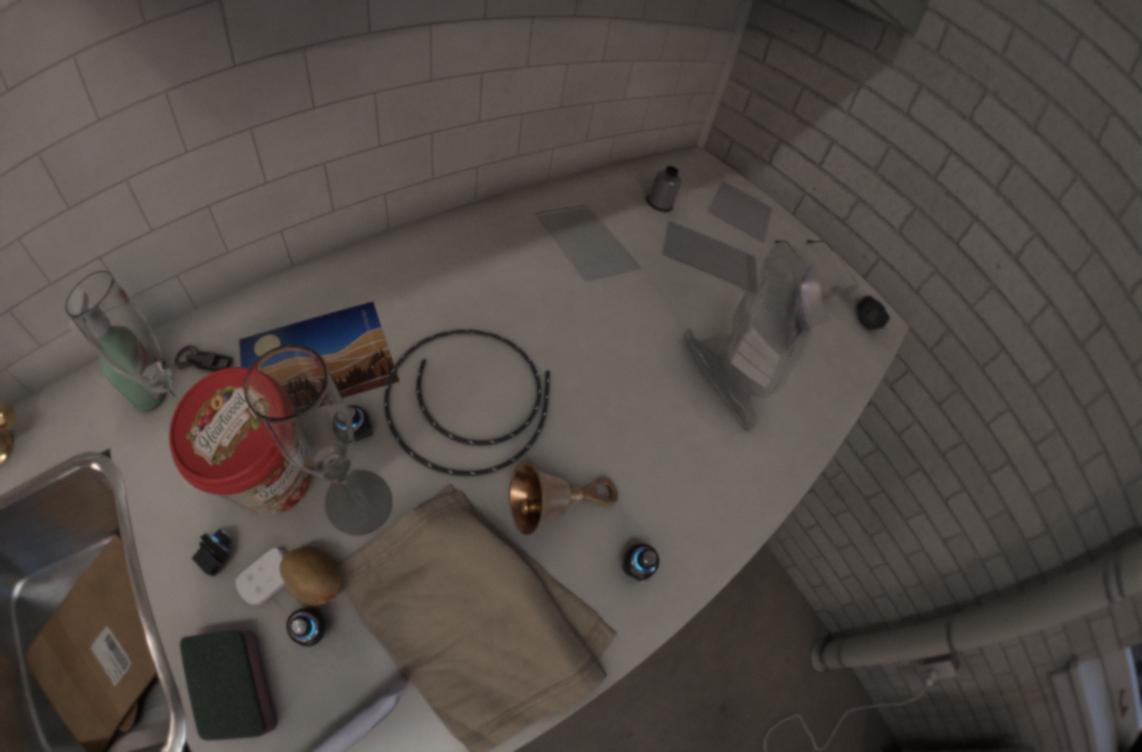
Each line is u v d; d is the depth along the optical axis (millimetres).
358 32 389
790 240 681
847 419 458
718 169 812
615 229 653
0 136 238
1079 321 248
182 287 502
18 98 229
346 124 471
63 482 390
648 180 751
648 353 513
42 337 408
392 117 495
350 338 513
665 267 607
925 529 638
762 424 456
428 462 423
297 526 383
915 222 527
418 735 278
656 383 488
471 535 360
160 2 258
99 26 238
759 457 431
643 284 583
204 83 344
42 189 304
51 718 313
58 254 362
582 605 346
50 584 436
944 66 343
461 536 360
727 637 1028
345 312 537
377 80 446
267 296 551
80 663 375
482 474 419
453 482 416
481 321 534
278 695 289
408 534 371
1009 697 312
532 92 566
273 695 288
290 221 530
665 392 481
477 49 474
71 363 461
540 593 333
